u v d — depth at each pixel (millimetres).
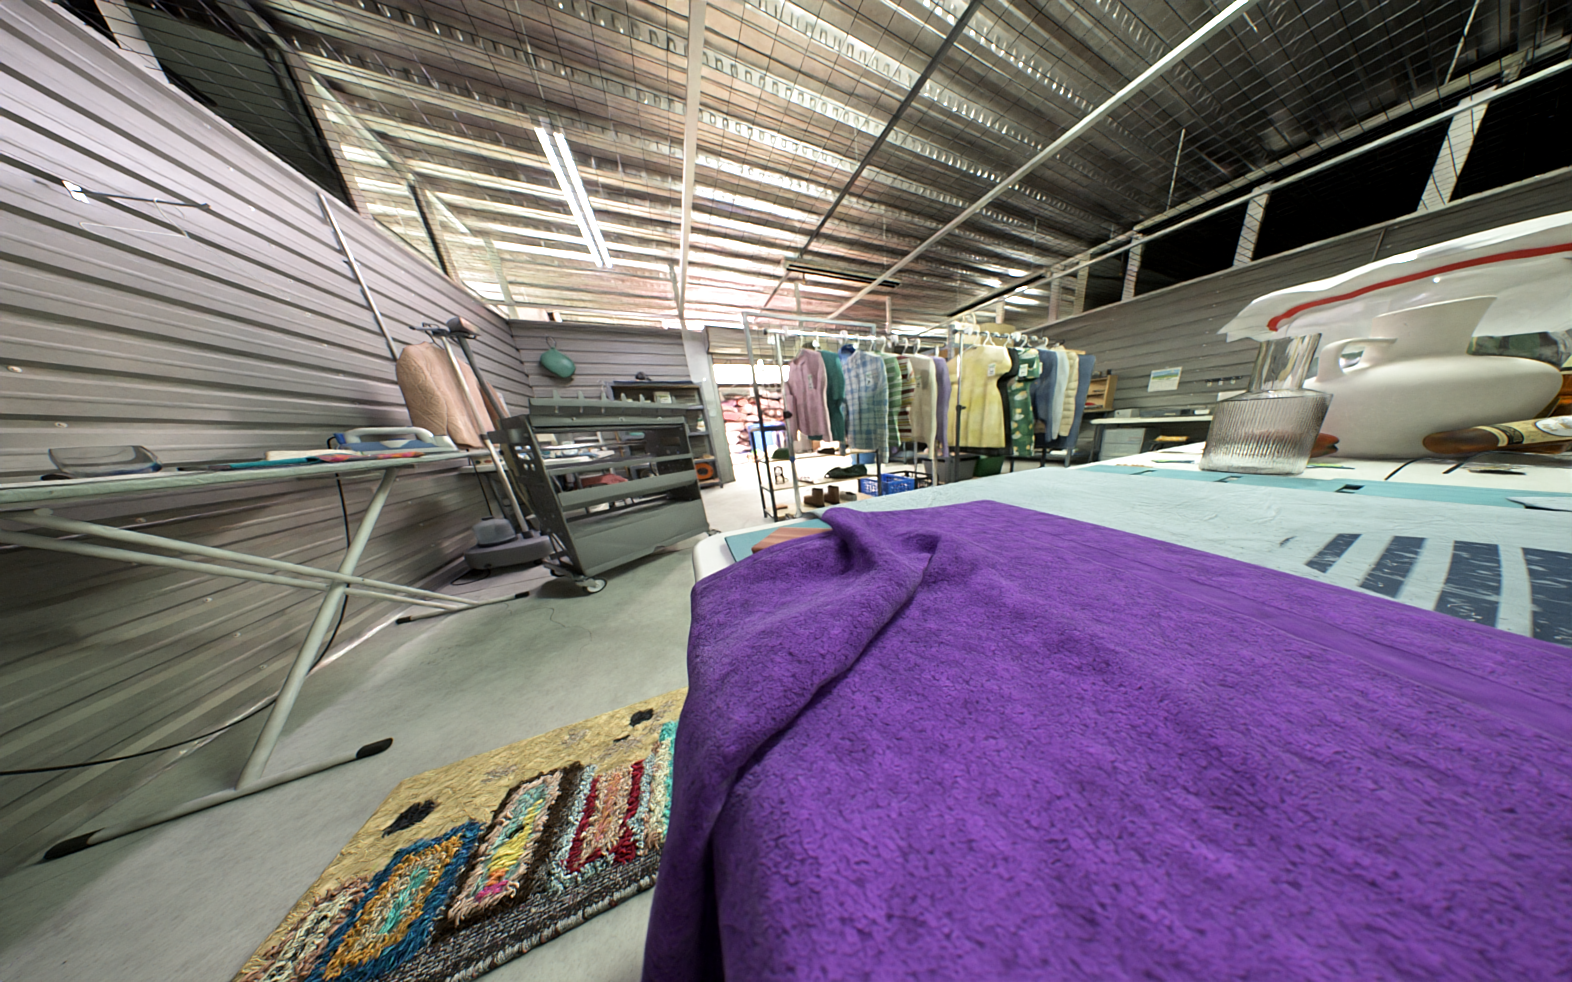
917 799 80
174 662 736
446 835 523
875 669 123
